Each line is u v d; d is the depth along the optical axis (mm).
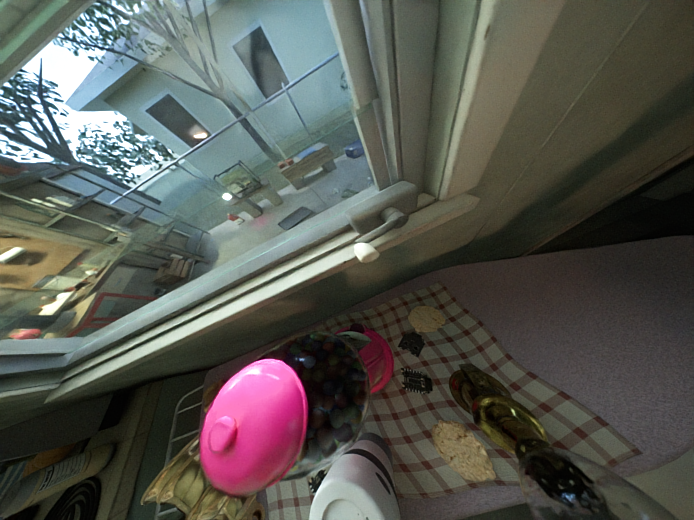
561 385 216
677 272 233
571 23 98
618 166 306
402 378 281
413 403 259
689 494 201
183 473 239
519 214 348
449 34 94
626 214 949
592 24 102
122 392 526
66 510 361
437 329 300
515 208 313
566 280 273
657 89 169
